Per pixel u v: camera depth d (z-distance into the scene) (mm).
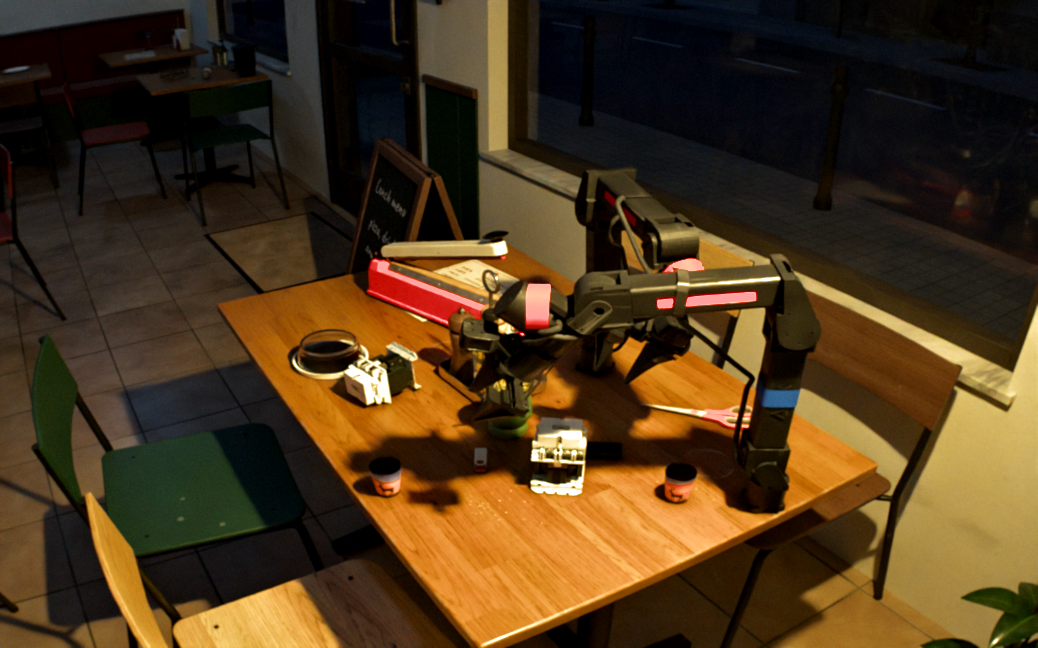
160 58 5483
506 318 1083
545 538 1205
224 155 5560
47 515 2194
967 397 1646
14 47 5837
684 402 1539
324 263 3844
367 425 1467
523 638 1047
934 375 1599
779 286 1042
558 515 1252
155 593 1317
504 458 1385
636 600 1981
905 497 1858
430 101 3284
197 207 4587
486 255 1663
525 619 1056
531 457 1387
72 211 4576
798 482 1316
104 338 3178
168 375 2932
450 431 1454
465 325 1108
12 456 2441
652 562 1155
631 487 1314
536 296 1072
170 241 4120
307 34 4276
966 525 1717
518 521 1239
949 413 1696
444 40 3070
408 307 1855
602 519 1243
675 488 1251
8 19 5765
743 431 1223
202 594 1960
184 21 6491
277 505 1668
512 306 1069
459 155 3209
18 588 1916
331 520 2248
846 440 1980
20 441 2518
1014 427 1559
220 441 1867
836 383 1962
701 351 2365
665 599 1982
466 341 1094
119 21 6206
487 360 1198
